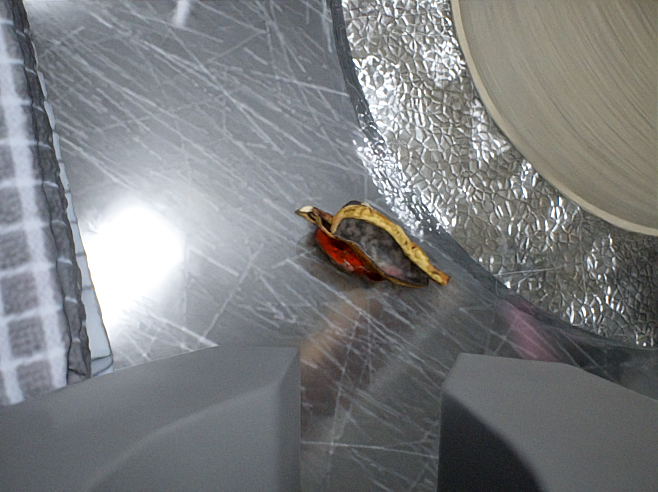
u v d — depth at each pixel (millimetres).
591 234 310
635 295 312
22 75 190
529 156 303
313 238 285
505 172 302
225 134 281
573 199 307
